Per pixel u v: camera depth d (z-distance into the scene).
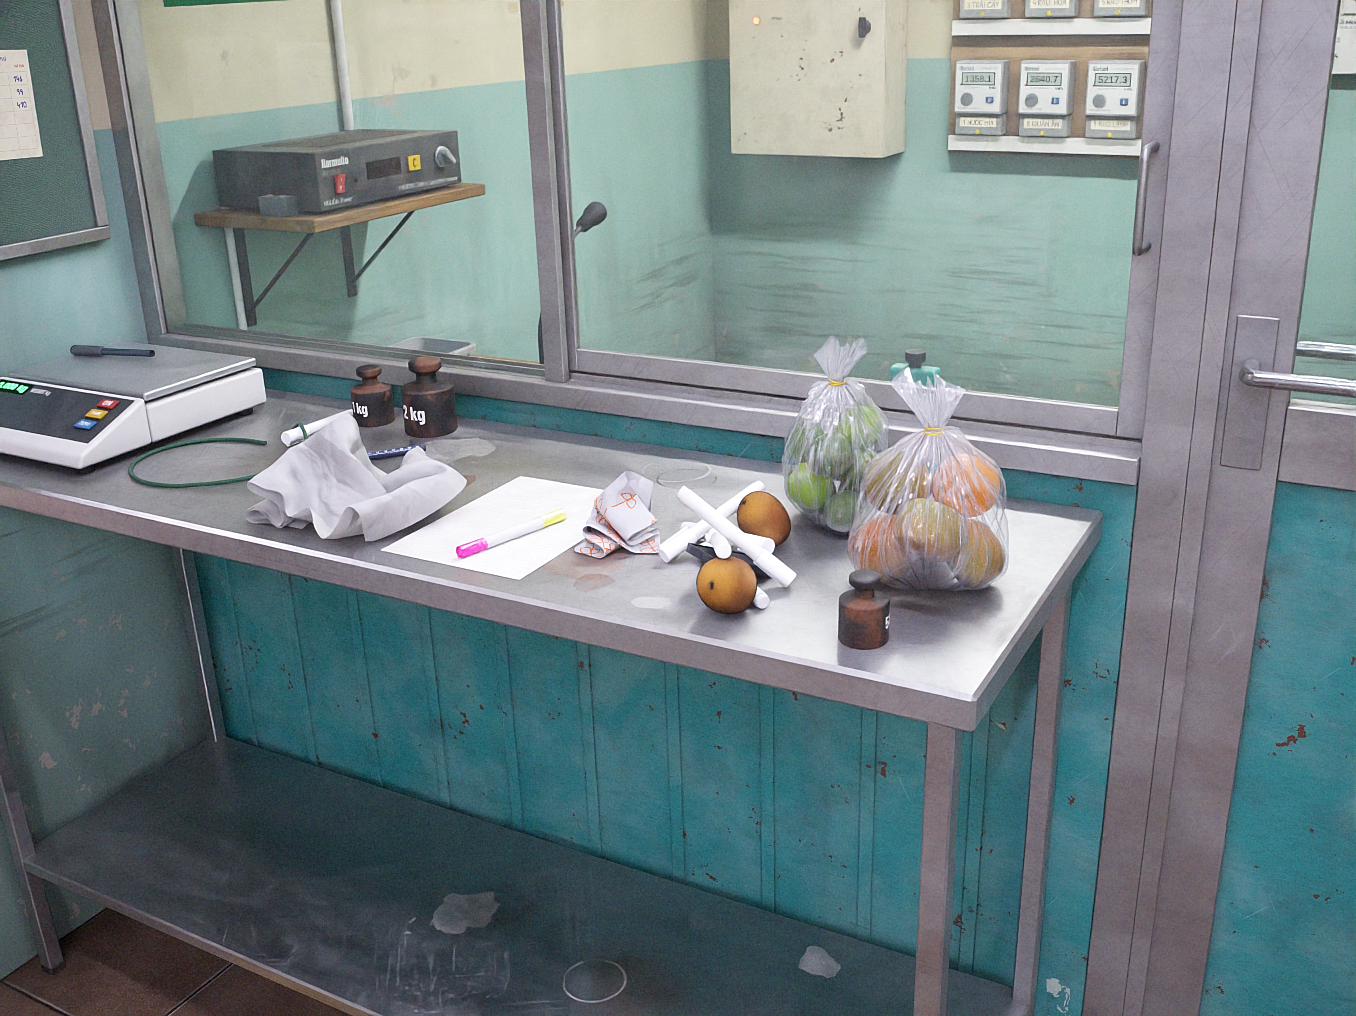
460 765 2.098
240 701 2.326
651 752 1.889
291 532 1.440
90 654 2.118
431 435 1.741
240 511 1.506
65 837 2.035
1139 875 1.571
